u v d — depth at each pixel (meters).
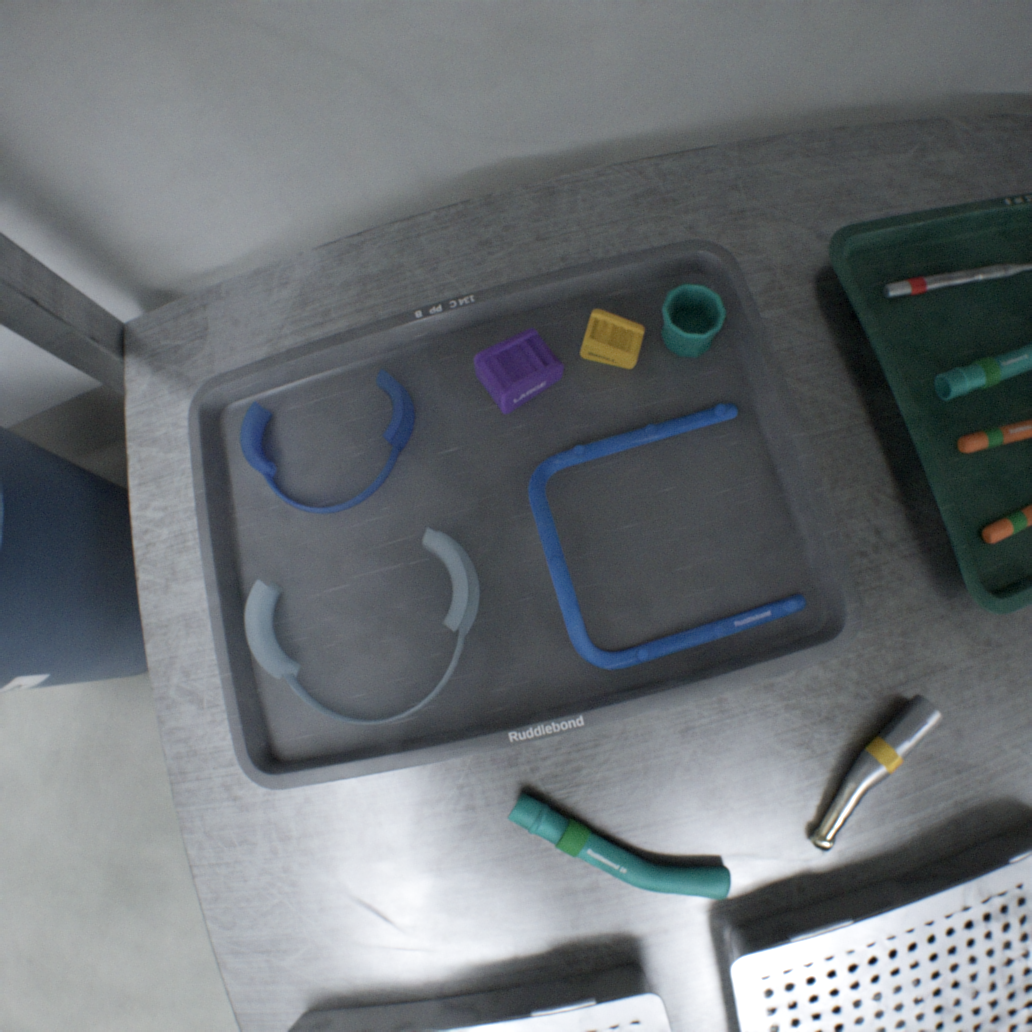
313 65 0.306
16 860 0.594
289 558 0.354
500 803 0.321
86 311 0.365
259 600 0.351
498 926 0.307
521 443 0.354
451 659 0.334
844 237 0.342
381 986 0.304
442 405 0.363
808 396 0.348
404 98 0.349
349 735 0.331
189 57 0.272
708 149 0.387
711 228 0.375
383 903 0.314
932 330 0.344
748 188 0.379
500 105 0.373
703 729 0.318
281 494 0.362
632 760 0.319
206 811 0.333
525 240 0.384
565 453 0.345
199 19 0.253
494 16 0.304
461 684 0.331
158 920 0.568
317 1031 0.277
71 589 0.440
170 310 0.403
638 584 0.333
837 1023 0.259
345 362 0.371
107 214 0.357
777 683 0.319
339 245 0.398
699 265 0.358
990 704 0.303
